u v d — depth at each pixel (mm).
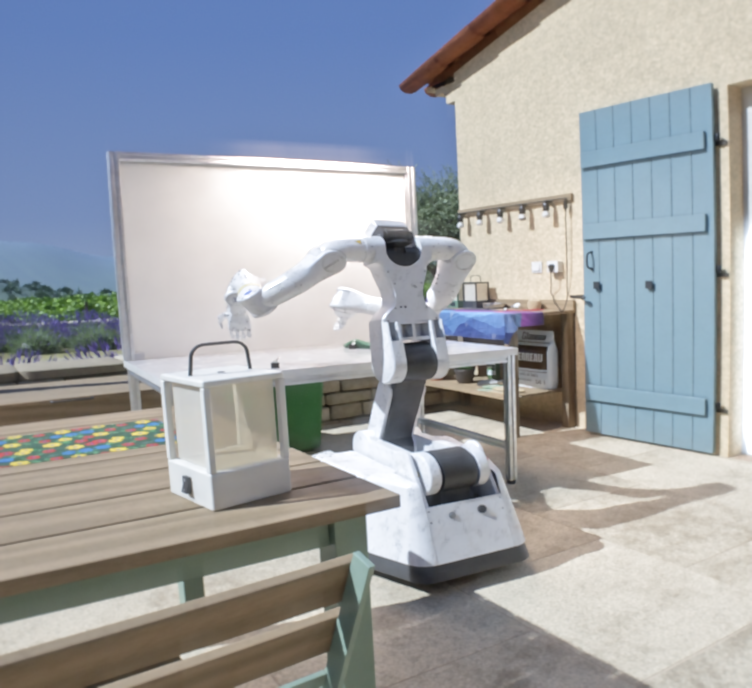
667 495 2682
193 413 899
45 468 1103
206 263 2964
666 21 3204
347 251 2063
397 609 1820
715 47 3019
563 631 1672
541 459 3282
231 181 2987
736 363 3173
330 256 2039
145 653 456
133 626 441
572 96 3736
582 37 3629
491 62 4231
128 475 1050
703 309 3174
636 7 3329
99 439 1303
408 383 2172
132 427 1408
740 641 1585
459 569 1905
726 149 3041
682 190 3186
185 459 933
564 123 3806
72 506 904
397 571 1913
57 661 416
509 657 1564
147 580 796
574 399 3938
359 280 3324
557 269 3911
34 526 828
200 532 798
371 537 1984
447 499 1998
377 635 1685
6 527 826
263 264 3087
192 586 1624
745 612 1723
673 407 3325
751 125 3039
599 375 3669
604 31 3506
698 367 3225
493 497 2012
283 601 513
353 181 3267
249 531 811
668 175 3232
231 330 2443
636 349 3476
